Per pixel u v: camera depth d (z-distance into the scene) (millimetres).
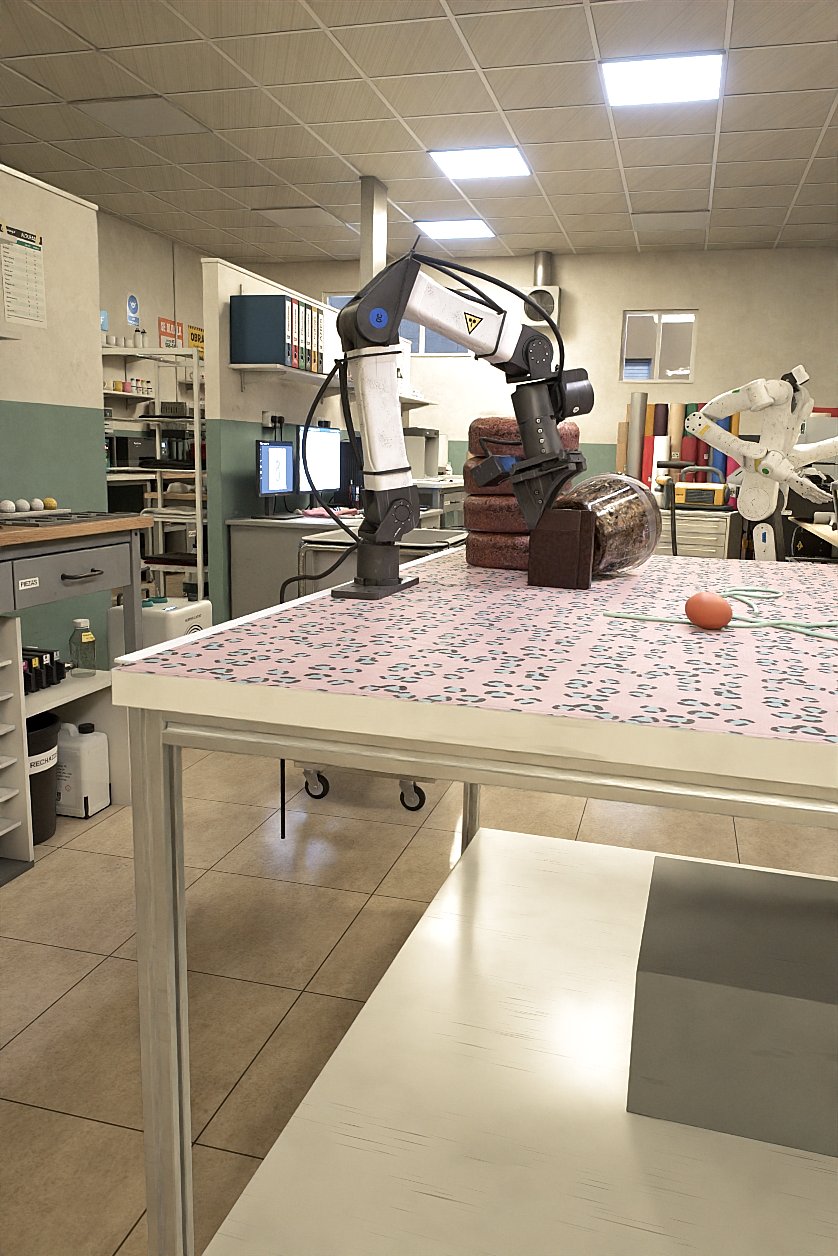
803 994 1166
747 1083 1195
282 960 2032
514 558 1651
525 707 756
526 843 2111
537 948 1662
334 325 5846
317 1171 1135
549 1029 1428
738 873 1504
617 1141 1198
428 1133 1204
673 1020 1209
